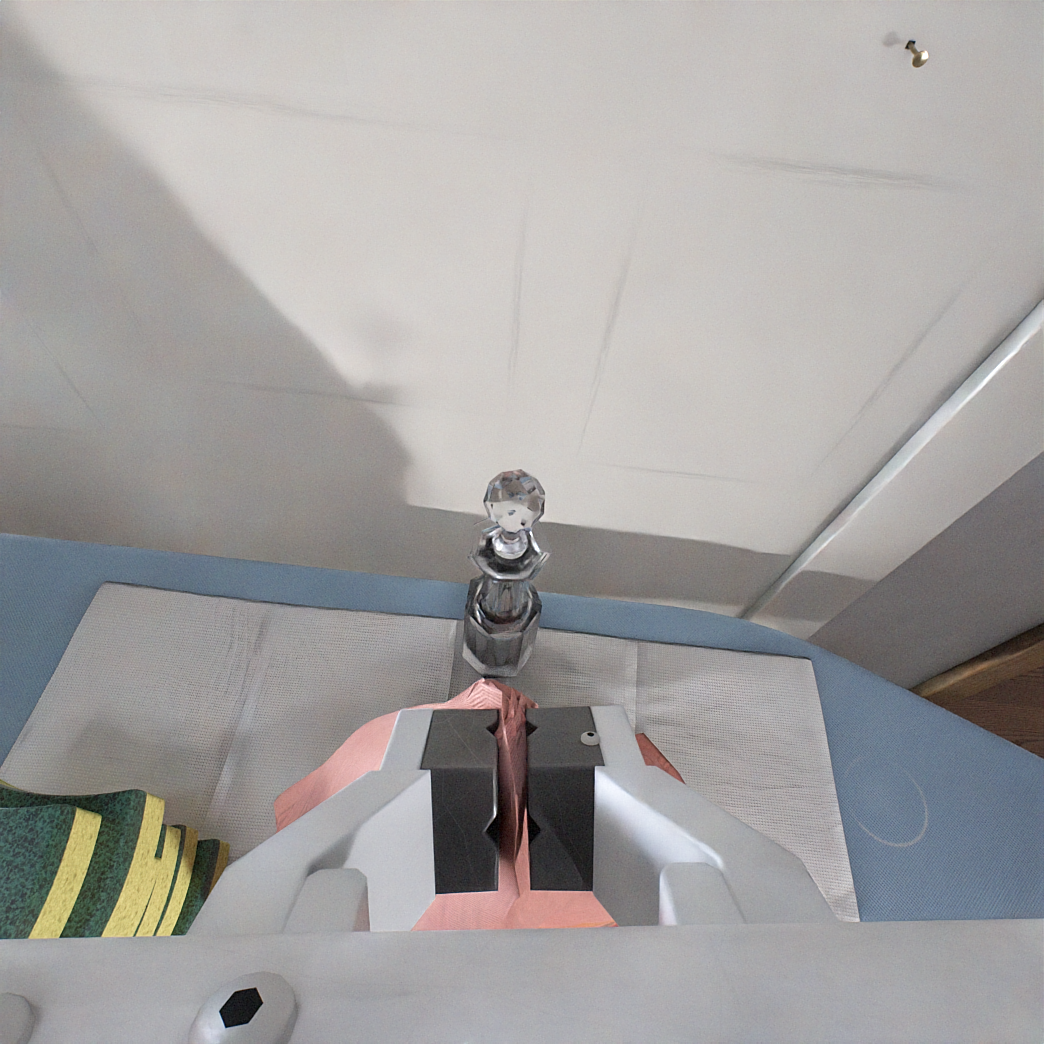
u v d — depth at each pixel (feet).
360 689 1.284
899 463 1.266
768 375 1.137
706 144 0.813
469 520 1.649
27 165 0.916
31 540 1.430
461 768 0.245
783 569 1.724
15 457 1.578
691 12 0.697
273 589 1.402
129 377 1.288
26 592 1.356
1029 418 1.118
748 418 1.236
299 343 1.169
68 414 1.410
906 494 1.333
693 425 1.266
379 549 1.827
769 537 1.594
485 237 0.952
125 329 1.176
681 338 1.083
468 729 0.273
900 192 0.843
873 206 0.862
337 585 1.419
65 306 1.140
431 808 0.246
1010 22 0.681
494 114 0.804
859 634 2.181
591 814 0.250
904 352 1.067
